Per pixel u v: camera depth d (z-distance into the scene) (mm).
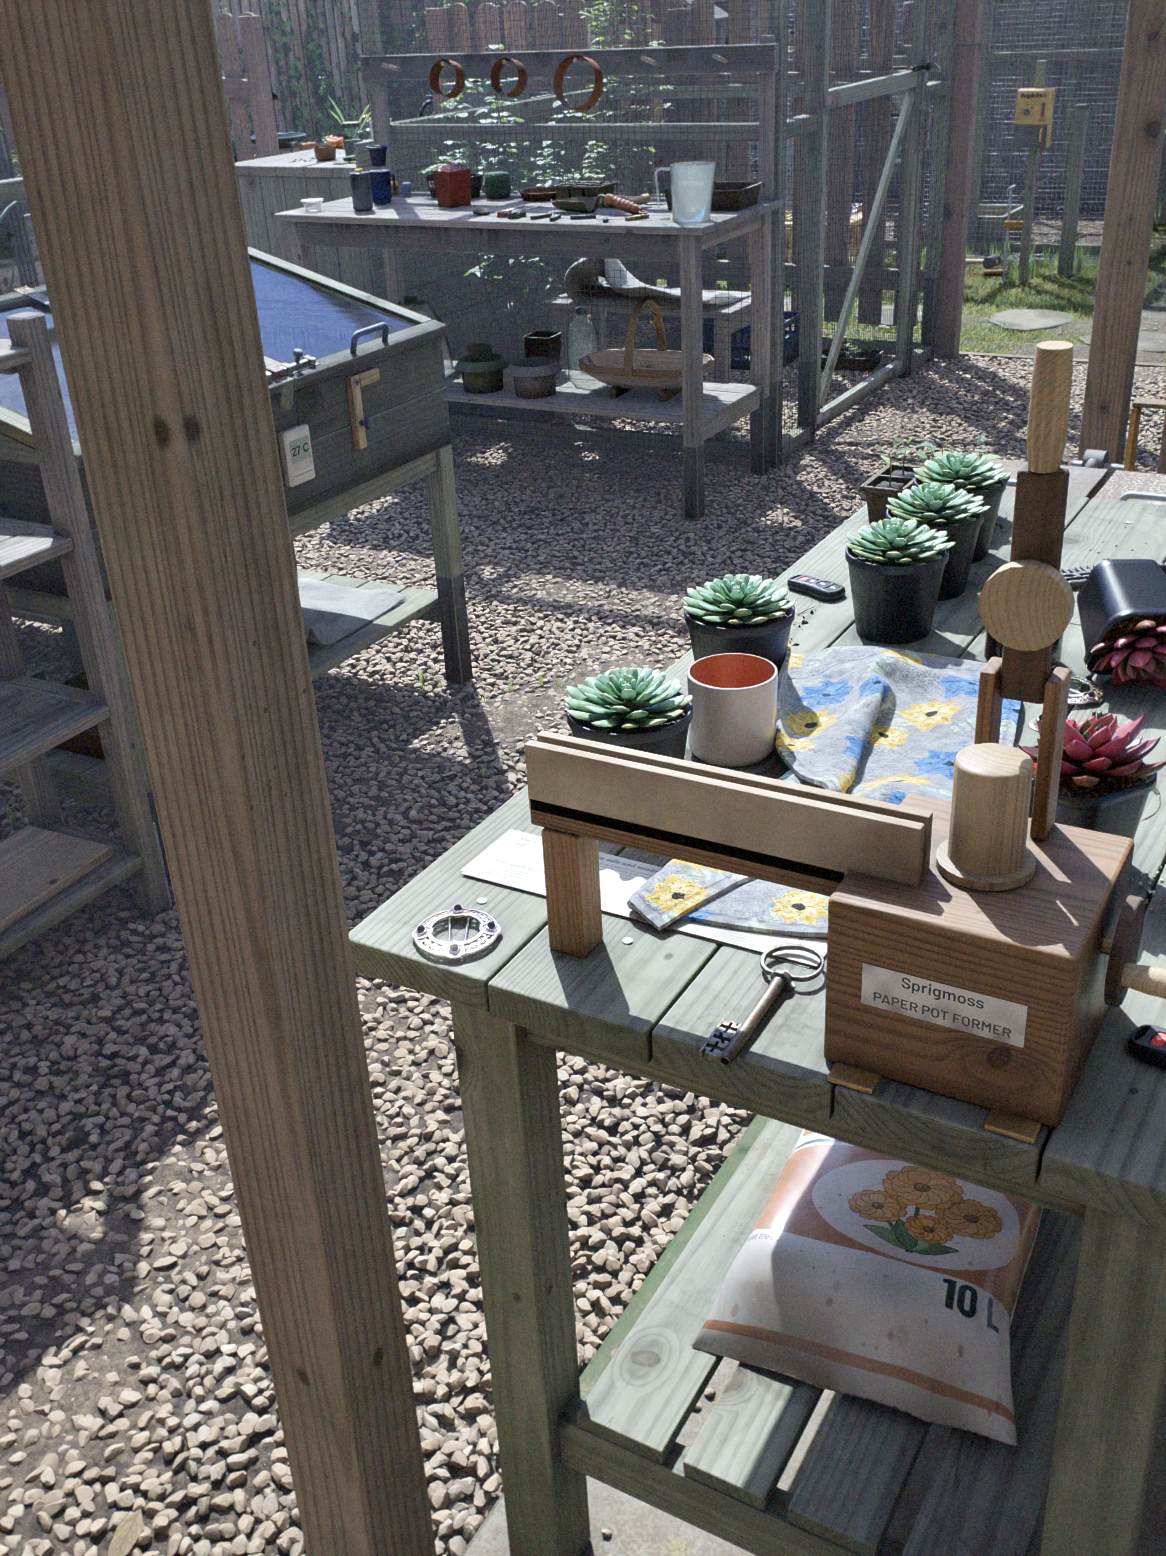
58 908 2397
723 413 4368
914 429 5084
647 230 4012
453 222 4293
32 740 2300
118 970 2454
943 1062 923
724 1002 1032
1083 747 1098
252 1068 975
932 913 893
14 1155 2081
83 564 2301
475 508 4565
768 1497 1291
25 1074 2247
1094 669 1439
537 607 3778
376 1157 1066
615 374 4404
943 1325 1337
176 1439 1643
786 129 4318
